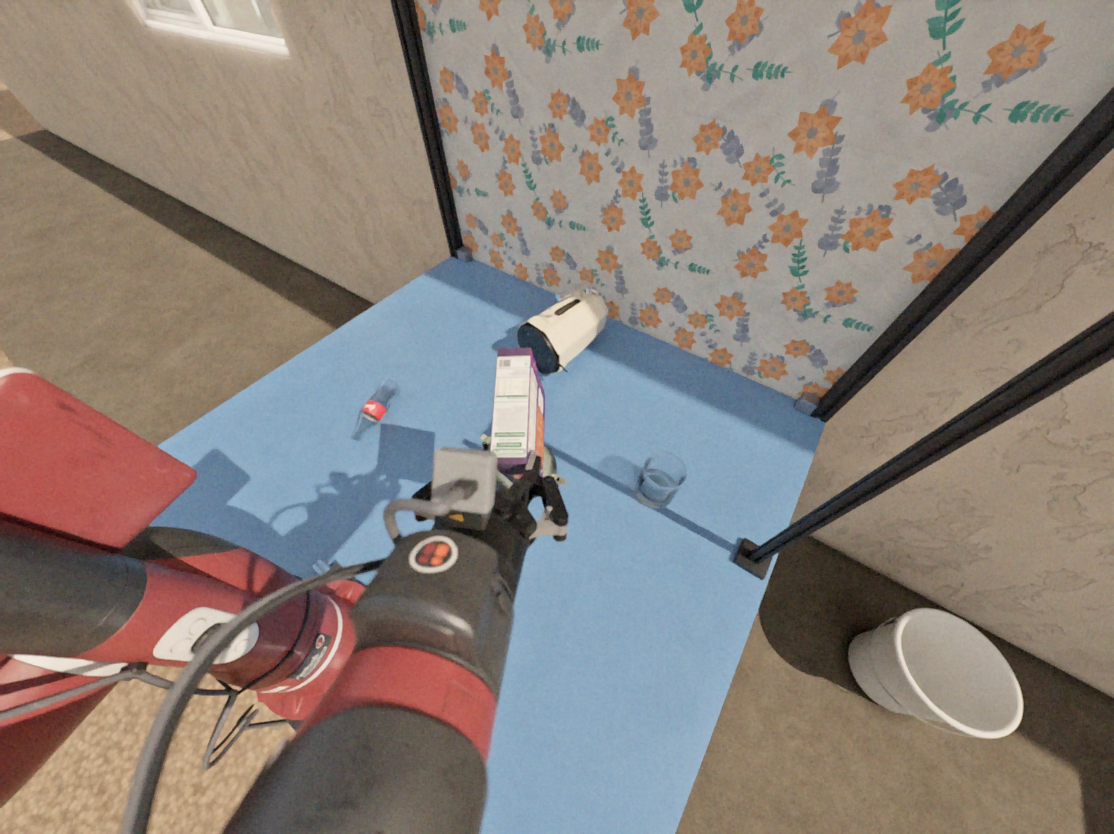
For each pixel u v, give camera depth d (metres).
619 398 0.983
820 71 0.573
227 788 1.093
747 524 0.784
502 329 1.143
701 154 0.737
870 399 0.977
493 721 0.181
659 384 1.010
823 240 0.715
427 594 0.169
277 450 0.898
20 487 0.265
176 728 0.138
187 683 0.148
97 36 2.042
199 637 0.371
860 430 1.053
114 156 3.428
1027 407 0.311
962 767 1.086
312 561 0.747
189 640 0.362
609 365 1.052
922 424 0.944
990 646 1.026
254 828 0.118
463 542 0.200
